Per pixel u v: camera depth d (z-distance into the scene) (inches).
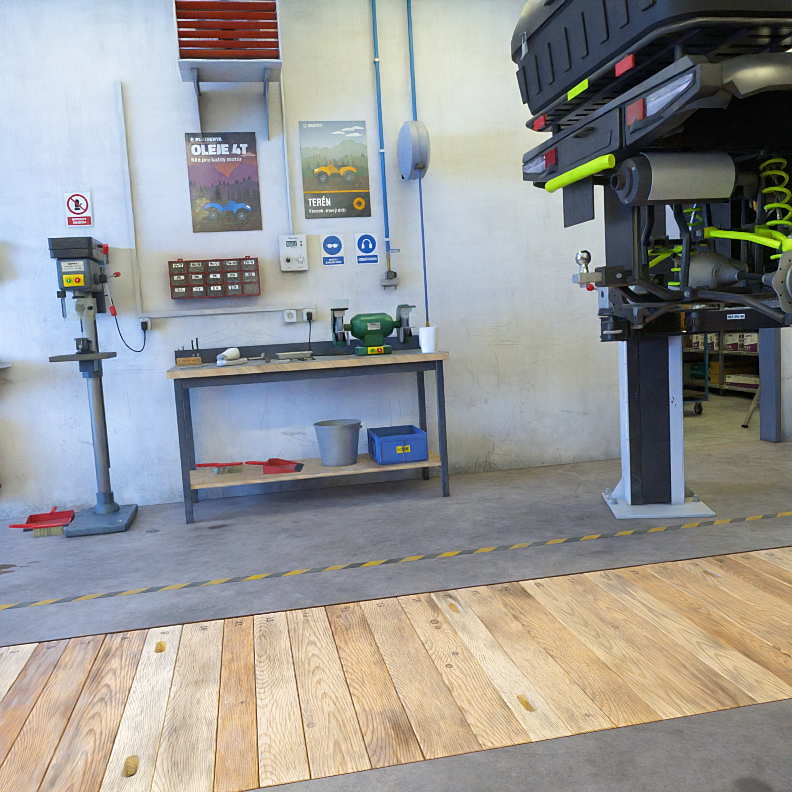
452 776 70.58
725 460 199.97
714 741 73.68
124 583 130.26
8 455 180.77
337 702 85.61
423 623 106.06
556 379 205.30
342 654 97.81
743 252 105.90
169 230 183.02
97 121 177.78
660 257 110.03
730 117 87.54
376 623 107.05
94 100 177.25
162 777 73.24
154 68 179.07
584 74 91.83
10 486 181.48
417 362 174.24
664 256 109.48
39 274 178.42
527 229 199.93
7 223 176.13
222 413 189.34
